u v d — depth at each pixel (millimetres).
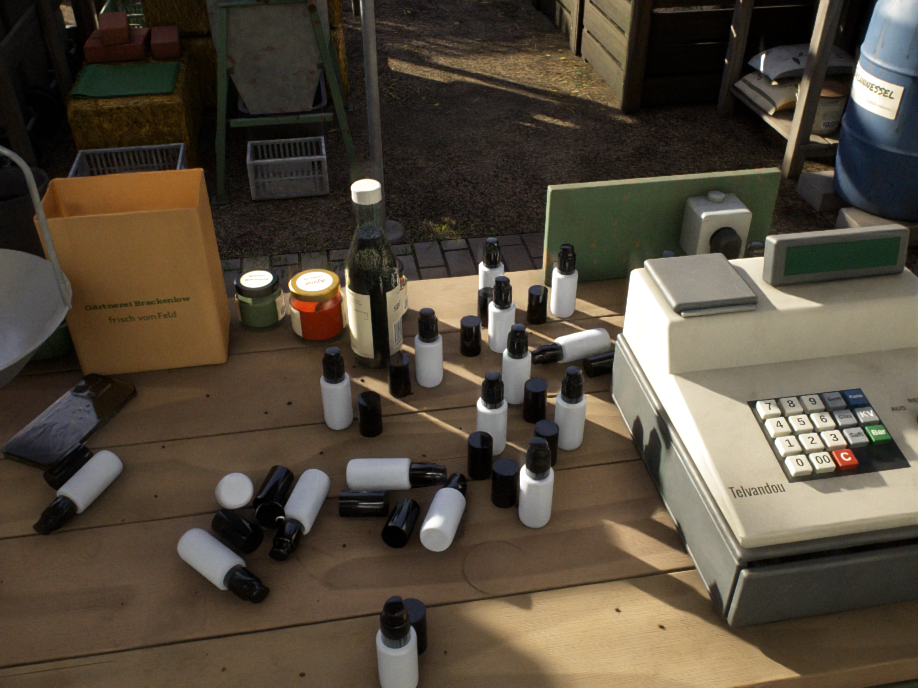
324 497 898
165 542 873
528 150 3821
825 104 3482
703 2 3923
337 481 941
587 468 956
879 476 784
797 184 3545
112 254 995
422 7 5623
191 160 3585
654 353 898
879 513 756
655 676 751
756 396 847
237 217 3329
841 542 751
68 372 1095
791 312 874
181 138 3505
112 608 809
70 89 3715
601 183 1184
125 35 3662
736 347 871
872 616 800
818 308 879
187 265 1019
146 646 779
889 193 3063
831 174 3422
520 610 806
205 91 4128
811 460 788
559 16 5143
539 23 5336
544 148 3839
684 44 4032
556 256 1228
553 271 1165
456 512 863
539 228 3256
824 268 903
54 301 923
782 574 741
